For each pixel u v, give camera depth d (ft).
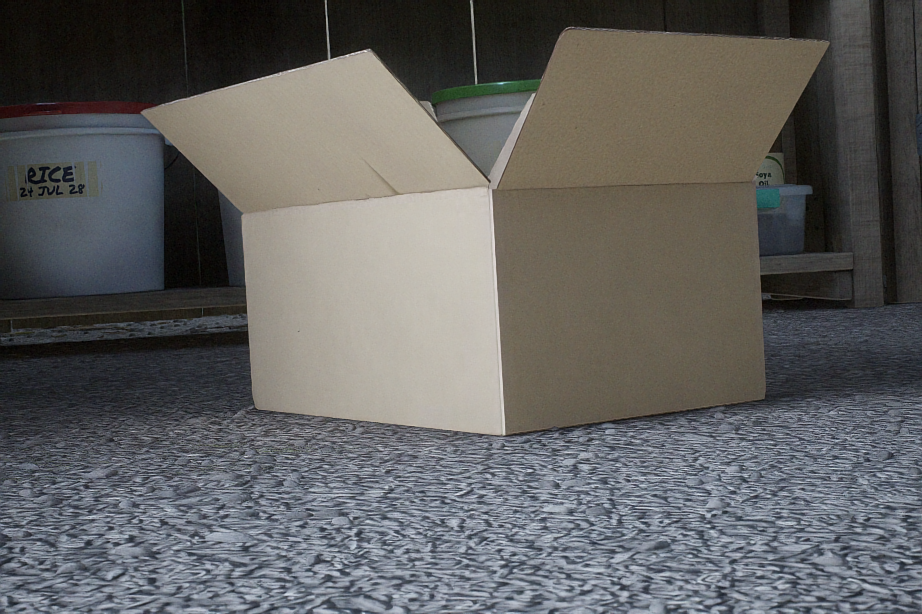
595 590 1.908
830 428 3.307
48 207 7.693
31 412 4.740
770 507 2.409
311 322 4.145
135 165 7.860
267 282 4.328
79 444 3.806
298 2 9.202
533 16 9.324
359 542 2.312
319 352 4.122
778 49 3.593
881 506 2.364
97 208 7.739
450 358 3.636
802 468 2.780
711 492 2.579
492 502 2.603
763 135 3.786
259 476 3.071
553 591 1.916
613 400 3.653
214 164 4.252
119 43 9.120
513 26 9.316
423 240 3.693
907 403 3.681
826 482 2.614
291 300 4.225
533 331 3.527
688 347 3.778
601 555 2.117
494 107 7.887
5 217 7.777
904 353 5.026
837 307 8.156
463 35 9.292
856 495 2.472
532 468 2.969
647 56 3.408
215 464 3.289
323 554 2.235
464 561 2.129
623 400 3.669
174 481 3.068
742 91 3.636
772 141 3.819
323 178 3.928
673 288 3.752
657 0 9.384
